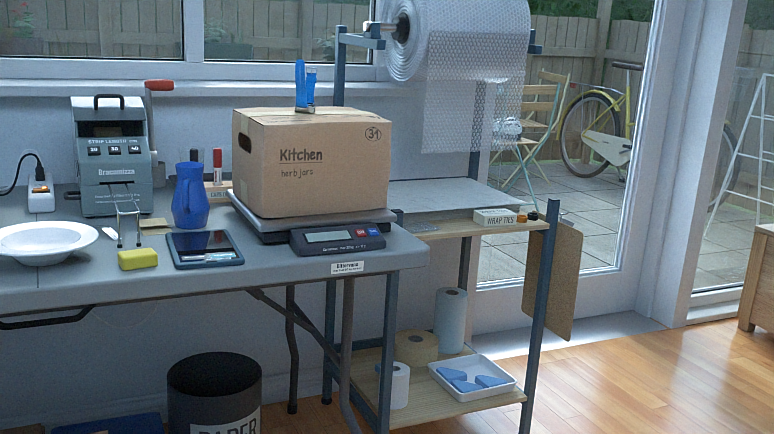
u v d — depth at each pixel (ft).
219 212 5.543
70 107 5.744
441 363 7.304
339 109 5.473
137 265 4.316
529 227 6.377
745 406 8.118
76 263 4.363
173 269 4.359
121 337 6.786
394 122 7.348
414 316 8.139
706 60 9.207
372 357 7.543
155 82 5.615
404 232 5.326
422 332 7.735
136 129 5.830
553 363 8.848
